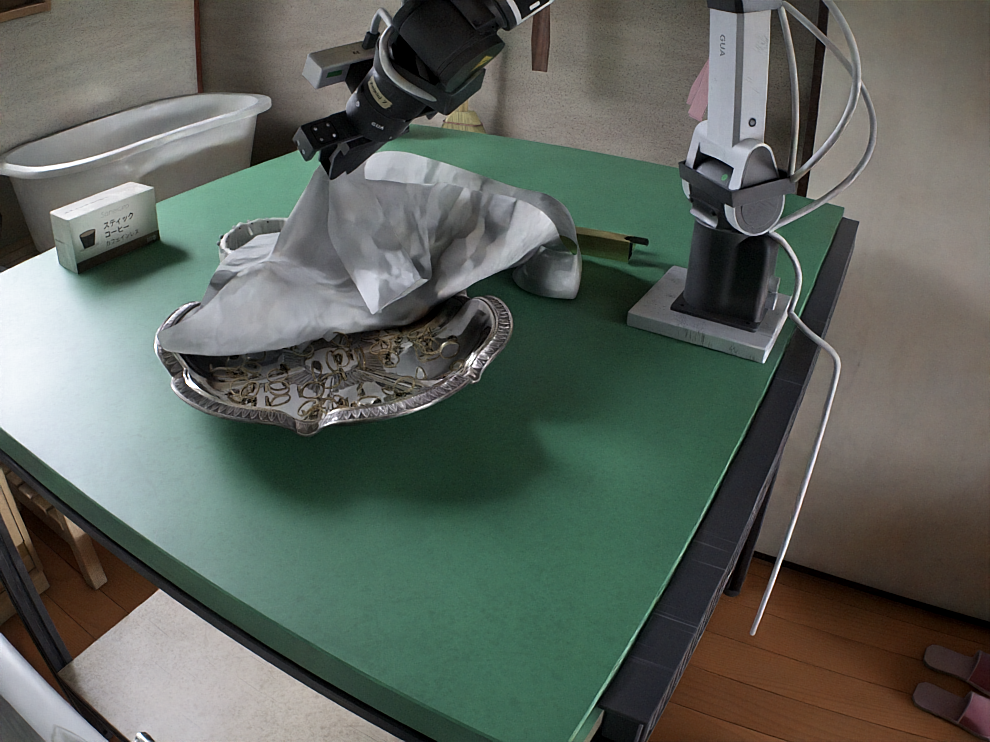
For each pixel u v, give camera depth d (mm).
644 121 1431
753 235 699
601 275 873
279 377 662
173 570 474
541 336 742
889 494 1448
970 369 1252
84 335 722
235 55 1857
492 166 1249
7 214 1528
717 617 1535
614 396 654
